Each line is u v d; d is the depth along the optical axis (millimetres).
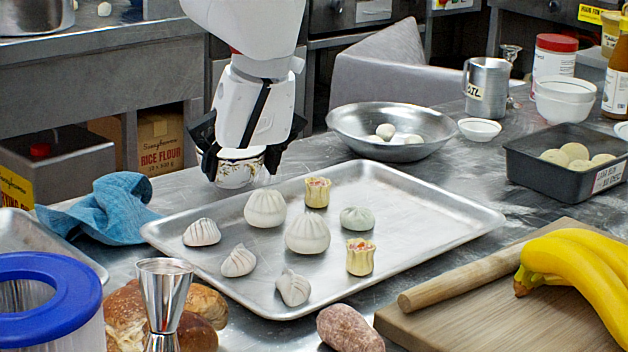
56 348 458
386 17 3092
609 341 798
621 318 736
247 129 1063
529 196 1191
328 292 913
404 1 3136
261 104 1042
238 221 1066
